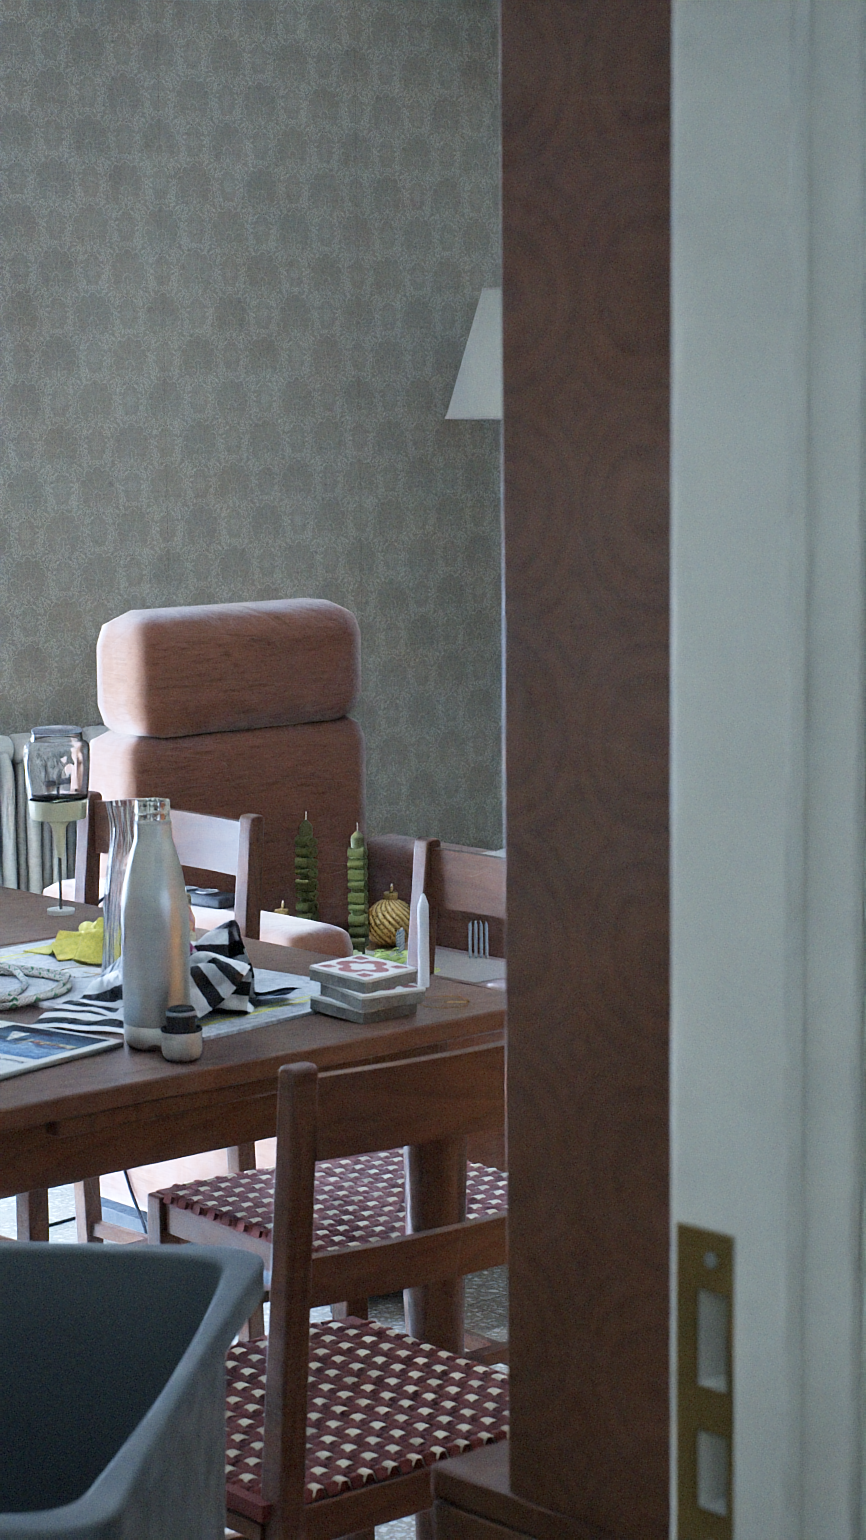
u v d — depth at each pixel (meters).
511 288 1.698
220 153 6.395
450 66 6.795
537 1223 1.755
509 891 1.746
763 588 1.281
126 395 6.291
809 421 1.269
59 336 6.168
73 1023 3.220
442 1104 2.732
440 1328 3.386
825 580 1.270
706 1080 1.349
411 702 6.891
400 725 6.875
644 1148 1.683
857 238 1.241
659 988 1.663
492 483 6.995
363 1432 2.892
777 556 1.273
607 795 1.679
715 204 1.297
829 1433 1.314
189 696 5.114
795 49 1.242
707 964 1.342
